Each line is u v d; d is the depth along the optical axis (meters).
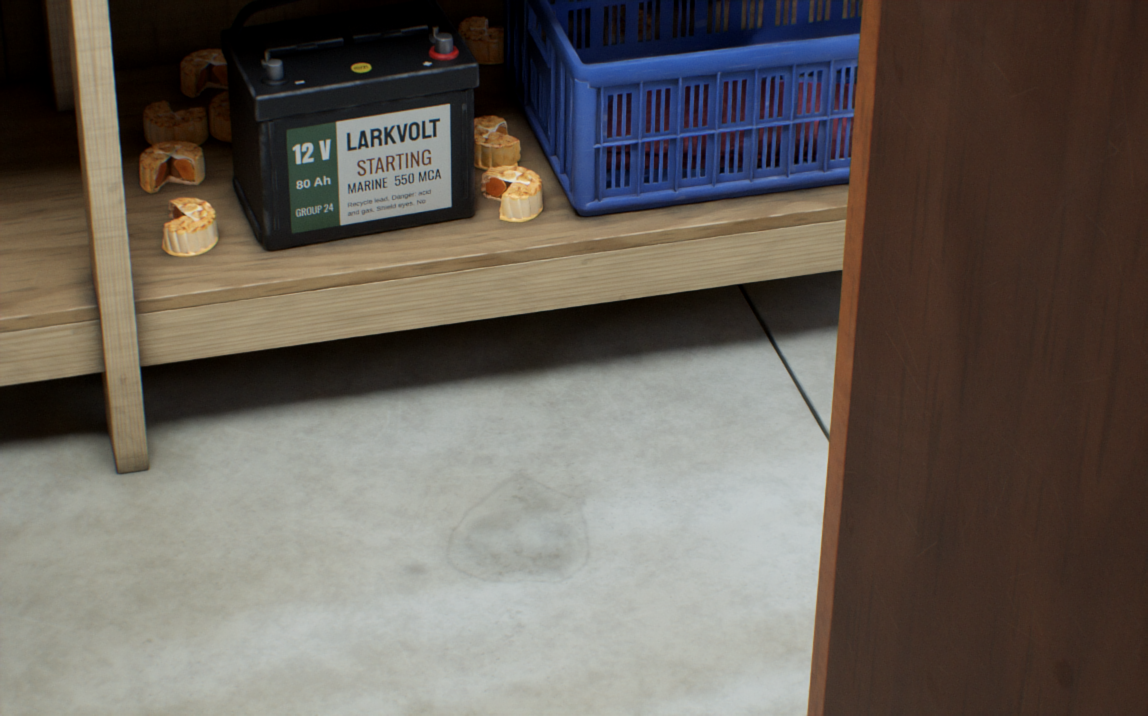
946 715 0.982
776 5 3.663
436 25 3.119
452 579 2.999
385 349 3.366
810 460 3.189
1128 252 0.778
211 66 3.445
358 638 2.913
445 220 3.188
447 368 3.334
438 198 3.167
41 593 2.965
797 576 3.011
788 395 3.297
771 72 3.163
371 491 3.128
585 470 3.167
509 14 3.398
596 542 3.057
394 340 3.382
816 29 3.556
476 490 3.132
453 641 2.912
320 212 3.123
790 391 3.304
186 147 3.259
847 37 3.160
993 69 0.857
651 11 3.643
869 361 1.013
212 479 3.141
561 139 3.213
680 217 3.209
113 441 3.125
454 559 3.028
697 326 3.418
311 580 2.993
